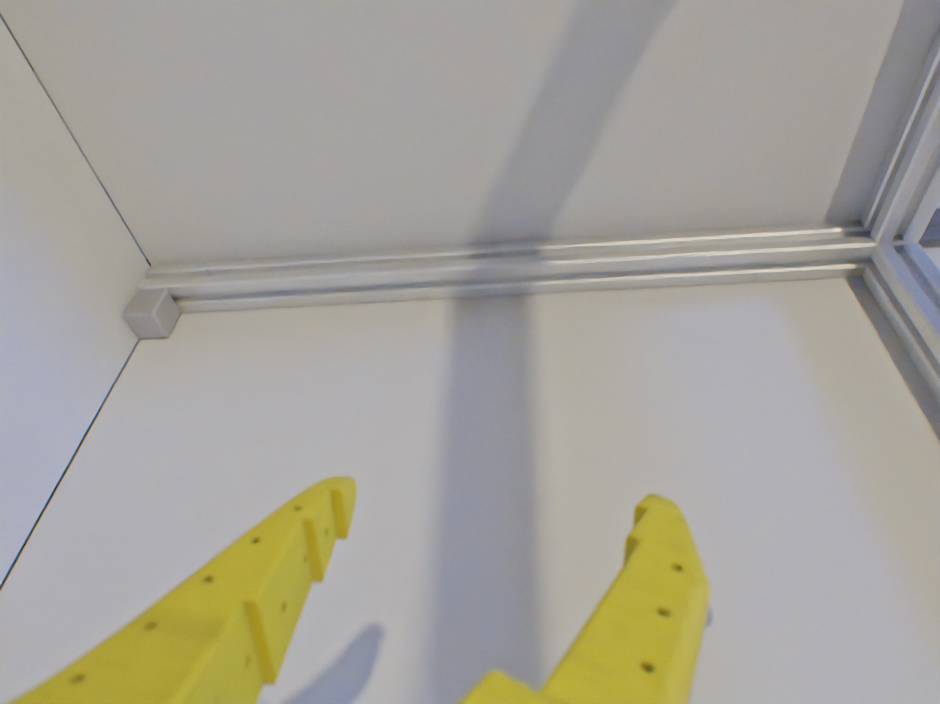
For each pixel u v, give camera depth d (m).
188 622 0.081
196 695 0.072
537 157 0.421
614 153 0.416
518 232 0.467
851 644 0.283
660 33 0.359
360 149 0.422
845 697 0.269
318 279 0.471
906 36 0.353
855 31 0.353
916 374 0.382
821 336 0.412
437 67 0.379
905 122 0.383
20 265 0.376
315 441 0.399
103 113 0.411
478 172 0.431
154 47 0.378
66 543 0.367
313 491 0.112
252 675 0.087
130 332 0.478
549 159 0.422
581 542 0.332
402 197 0.449
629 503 0.344
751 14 0.349
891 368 0.387
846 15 0.347
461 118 0.403
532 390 0.408
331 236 0.478
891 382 0.380
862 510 0.326
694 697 0.276
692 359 0.411
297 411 0.419
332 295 0.483
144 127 0.417
